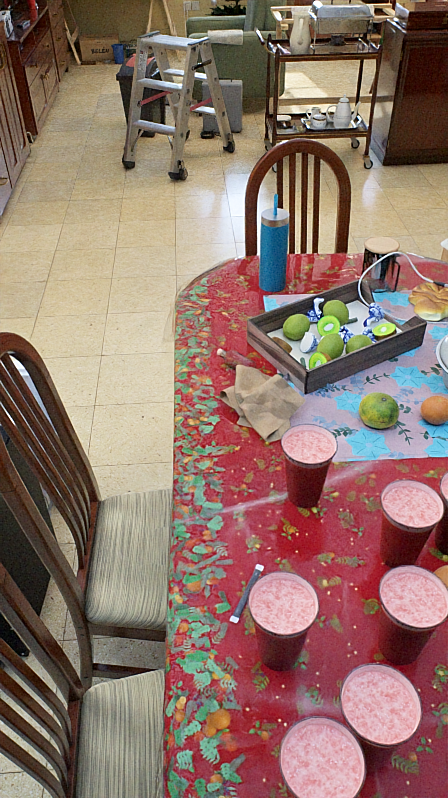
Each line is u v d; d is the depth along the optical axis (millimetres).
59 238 3634
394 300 1680
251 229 1922
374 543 1098
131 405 2532
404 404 1367
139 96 4223
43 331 2931
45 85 5126
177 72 4299
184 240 3594
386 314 1630
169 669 934
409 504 1005
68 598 1280
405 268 1809
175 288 3202
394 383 1421
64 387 2623
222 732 866
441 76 3998
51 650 1064
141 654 1748
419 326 1474
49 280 3279
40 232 3694
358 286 1634
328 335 1449
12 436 1117
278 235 1611
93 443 2373
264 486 1199
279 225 1594
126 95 4695
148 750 1115
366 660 940
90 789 1074
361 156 4529
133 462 2297
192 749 850
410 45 3866
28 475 1722
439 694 901
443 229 3652
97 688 1206
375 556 1077
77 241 3603
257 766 834
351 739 736
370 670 801
